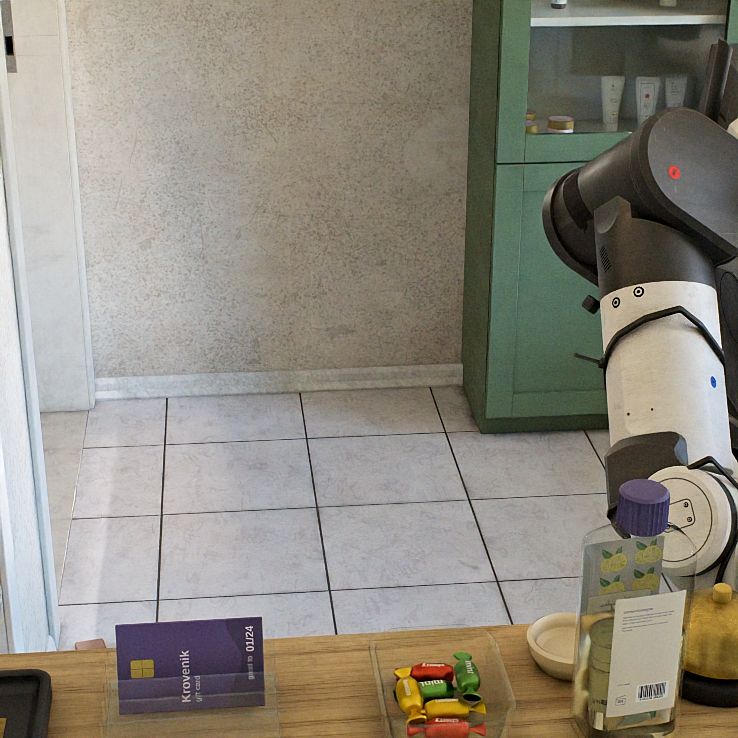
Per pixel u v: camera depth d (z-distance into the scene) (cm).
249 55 333.8
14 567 216.0
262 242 352.2
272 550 296.6
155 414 354.5
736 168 113.5
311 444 340.2
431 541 300.2
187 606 277.7
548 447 339.4
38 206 334.6
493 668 91.1
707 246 112.0
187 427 348.1
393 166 348.1
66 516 308.9
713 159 112.7
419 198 352.0
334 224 352.3
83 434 344.4
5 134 225.7
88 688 89.0
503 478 325.4
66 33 325.6
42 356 349.5
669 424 107.6
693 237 111.7
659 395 108.3
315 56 335.5
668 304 109.9
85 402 355.5
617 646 80.4
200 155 341.9
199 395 363.9
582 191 117.6
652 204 110.6
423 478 325.2
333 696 88.4
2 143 226.2
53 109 326.1
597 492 319.7
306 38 333.6
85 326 348.3
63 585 284.3
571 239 120.1
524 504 314.6
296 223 351.2
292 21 331.7
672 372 108.5
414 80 340.3
